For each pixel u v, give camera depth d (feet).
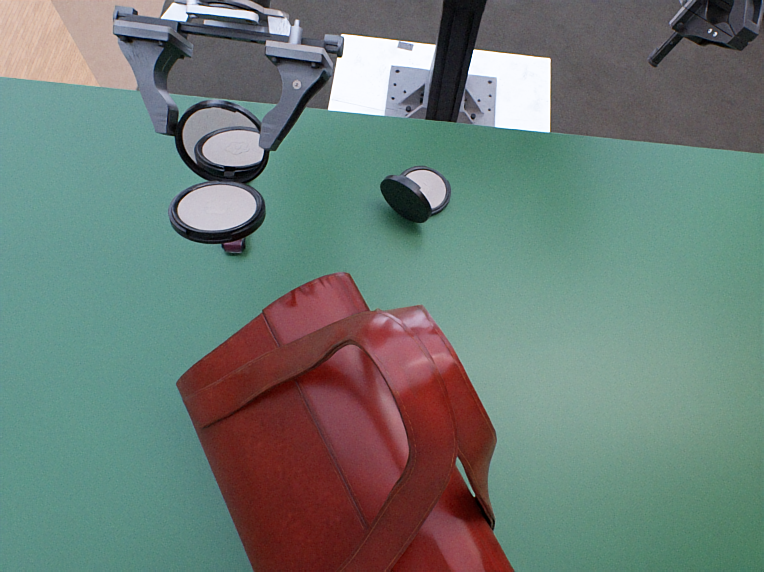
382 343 1.097
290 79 1.473
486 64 4.169
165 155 2.636
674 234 2.599
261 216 1.546
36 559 2.015
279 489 1.644
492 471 2.189
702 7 1.930
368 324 1.171
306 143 2.692
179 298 2.388
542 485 2.179
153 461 2.150
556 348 2.379
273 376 1.545
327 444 1.580
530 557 2.086
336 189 2.609
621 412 2.293
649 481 2.201
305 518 1.596
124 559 2.027
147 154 2.633
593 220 2.608
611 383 2.335
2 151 2.607
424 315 1.184
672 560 2.102
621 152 2.750
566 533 2.120
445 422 1.075
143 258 2.446
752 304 2.490
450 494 1.519
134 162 2.615
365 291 2.435
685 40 6.414
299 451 1.618
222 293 2.404
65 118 2.685
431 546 1.460
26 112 2.688
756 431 2.289
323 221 2.547
